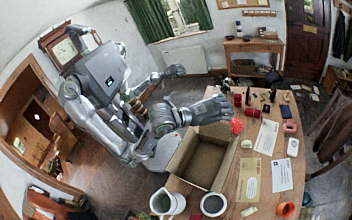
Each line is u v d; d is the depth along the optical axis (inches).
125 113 37.53
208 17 56.11
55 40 30.26
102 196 48.82
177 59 89.36
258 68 62.46
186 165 22.17
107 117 31.17
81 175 64.63
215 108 14.31
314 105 36.80
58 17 27.81
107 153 72.86
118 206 42.91
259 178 14.96
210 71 88.81
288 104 21.32
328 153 8.57
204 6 51.22
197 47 74.12
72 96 14.76
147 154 17.73
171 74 34.96
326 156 9.01
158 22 71.40
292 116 18.92
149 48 96.59
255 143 19.84
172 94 93.44
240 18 49.53
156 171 43.14
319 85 40.28
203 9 52.59
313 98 38.99
